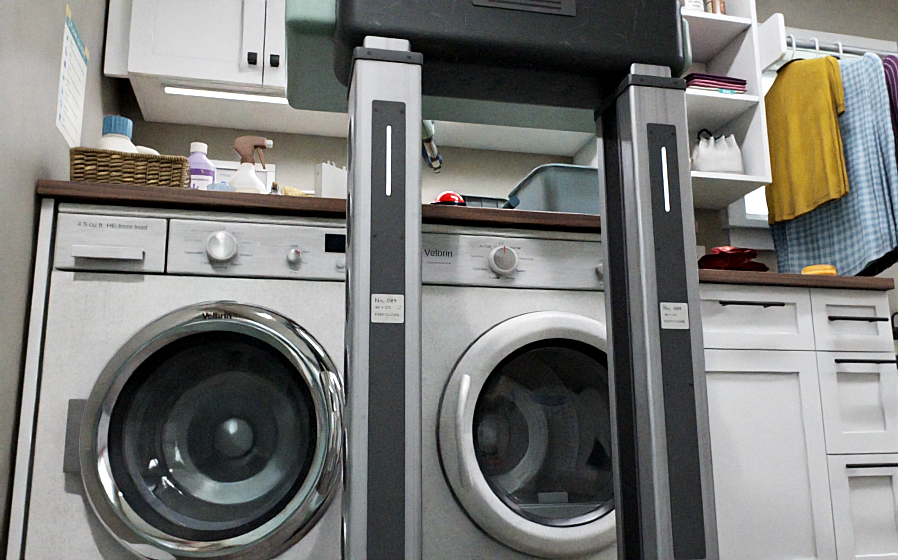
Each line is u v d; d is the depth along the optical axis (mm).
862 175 2351
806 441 2063
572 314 1772
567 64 1007
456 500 1662
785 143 2575
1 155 1358
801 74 2497
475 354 1685
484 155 2651
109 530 1428
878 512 2084
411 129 917
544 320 1736
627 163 995
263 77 2167
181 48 2133
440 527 1639
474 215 1769
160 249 1602
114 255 1545
